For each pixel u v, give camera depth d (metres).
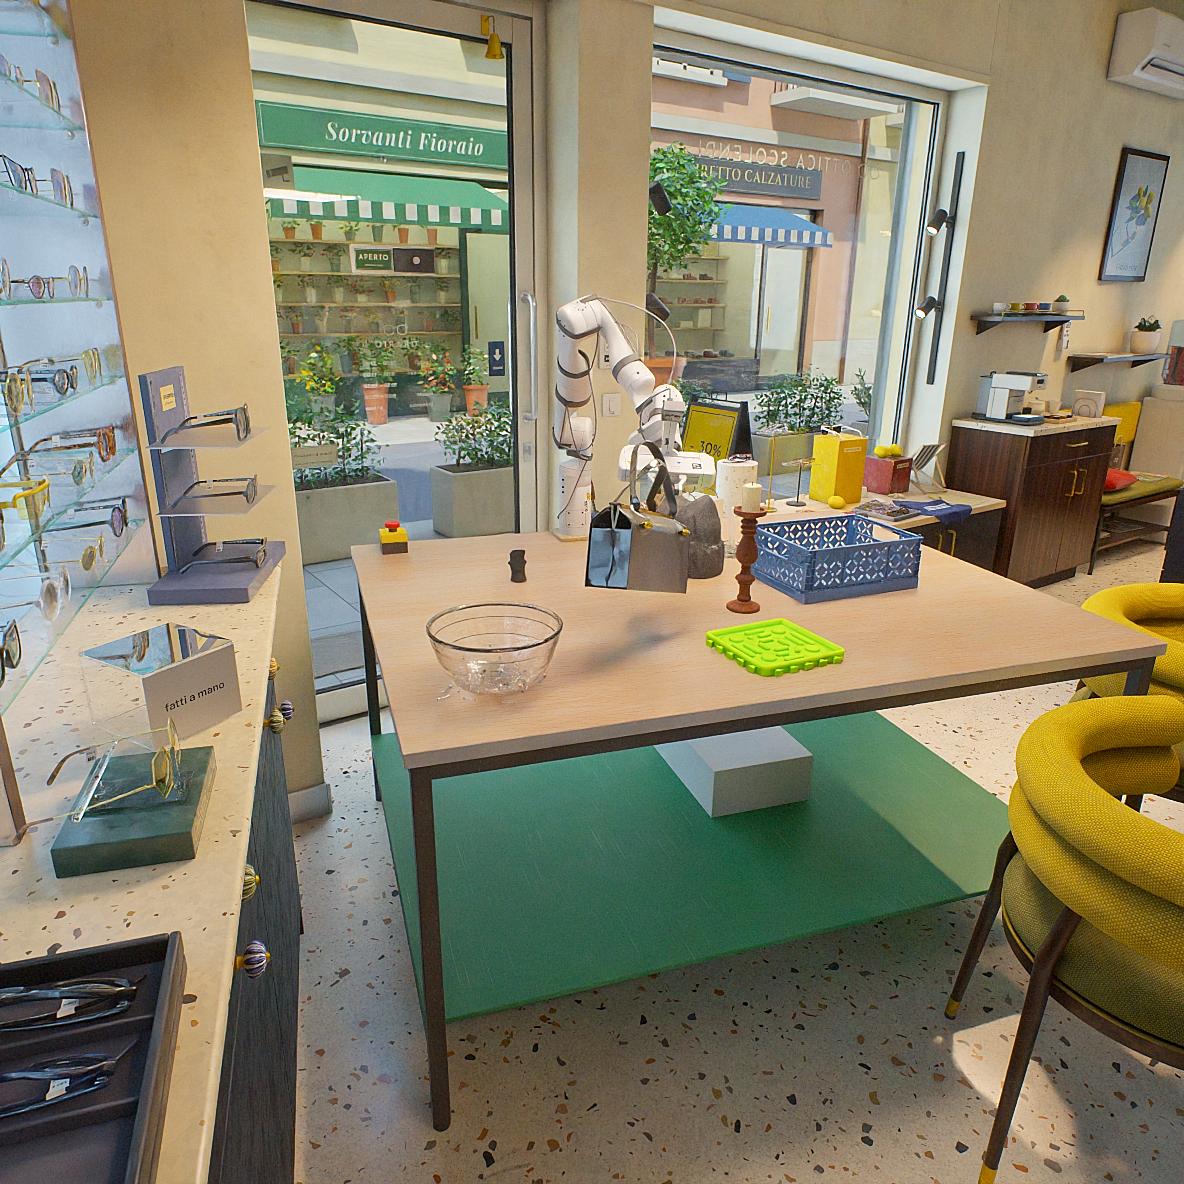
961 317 4.235
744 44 3.301
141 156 1.888
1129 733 1.605
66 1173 0.542
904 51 3.542
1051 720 1.557
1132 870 1.234
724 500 3.719
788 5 3.158
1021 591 2.102
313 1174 1.531
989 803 2.259
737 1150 1.582
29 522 1.588
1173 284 5.333
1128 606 2.217
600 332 2.082
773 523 2.194
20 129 1.414
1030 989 1.418
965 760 2.922
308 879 2.298
